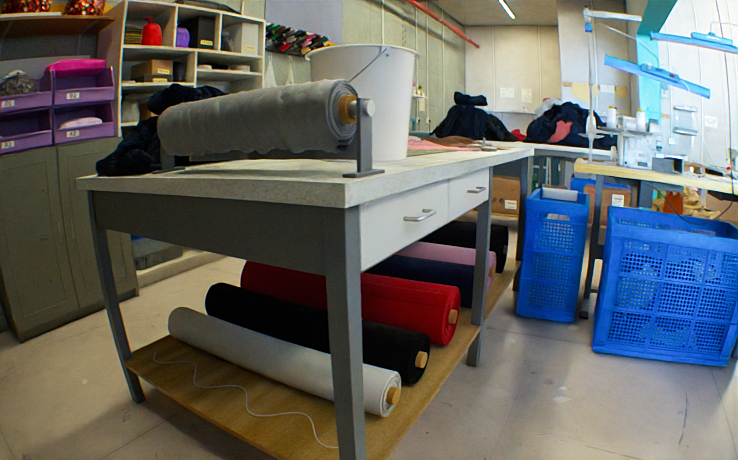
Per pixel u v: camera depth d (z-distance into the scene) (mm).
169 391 1050
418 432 1195
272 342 1152
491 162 1286
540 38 7549
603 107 4897
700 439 943
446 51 7415
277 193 625
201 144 773
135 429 1084
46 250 1577
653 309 1438
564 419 1197
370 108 623
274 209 685
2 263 1332
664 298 1406
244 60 2934
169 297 2186
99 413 1118
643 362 1467
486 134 3522
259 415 988
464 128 3551
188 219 806
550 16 6707
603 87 4781
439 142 1951
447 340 1384
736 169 3290
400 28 5672
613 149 1840
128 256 2071
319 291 1474
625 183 1770
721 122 4042
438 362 1273
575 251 1795
